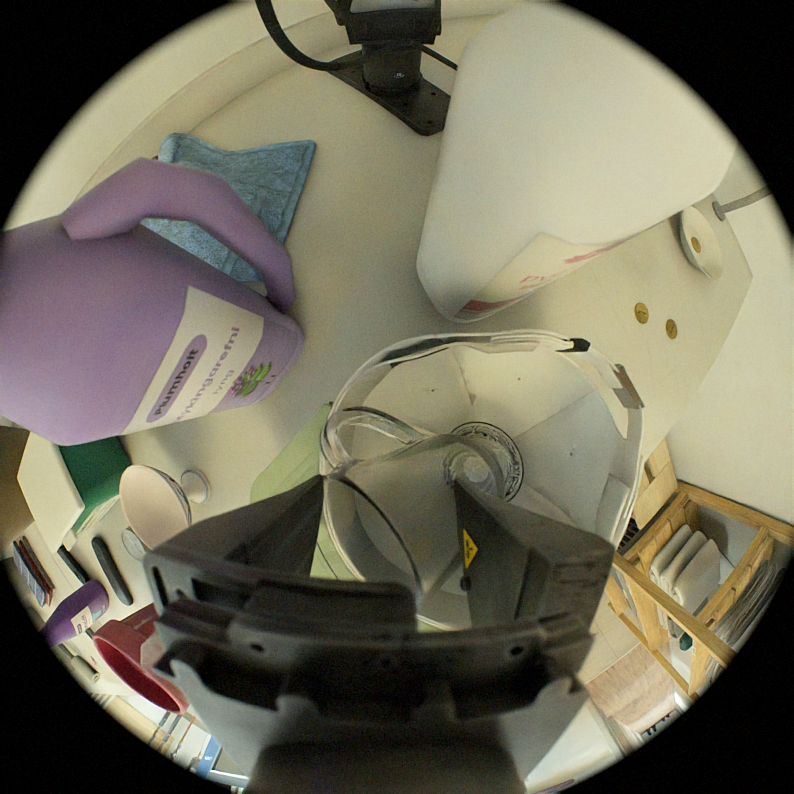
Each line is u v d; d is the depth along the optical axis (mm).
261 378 180
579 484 173
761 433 326
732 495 476
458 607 152
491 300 146
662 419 240
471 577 90
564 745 874
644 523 698
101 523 245
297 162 213
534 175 53
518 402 209
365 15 82
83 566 252
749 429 366
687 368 236
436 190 106
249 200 179
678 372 236
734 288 228
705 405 507
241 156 209
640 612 694
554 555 51
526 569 57
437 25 106
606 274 228
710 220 219
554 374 178
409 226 224
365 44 140
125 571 251
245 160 208
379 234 225
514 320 231
